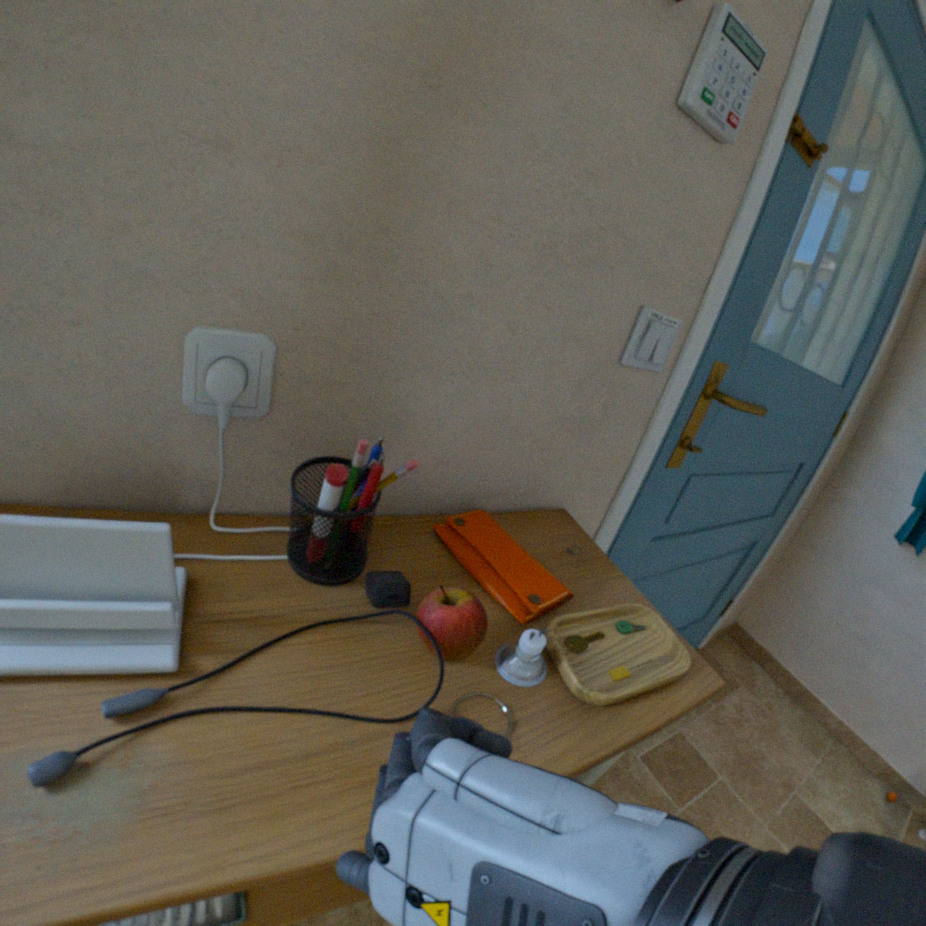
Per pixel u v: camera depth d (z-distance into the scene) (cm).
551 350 51.3
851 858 5.5
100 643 18.7
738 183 53.7
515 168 38.3
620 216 47.0
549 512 62.6
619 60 36.9
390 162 32.3
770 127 50.9
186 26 18.3
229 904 32.8
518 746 27.7
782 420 95.0
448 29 28.2
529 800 9.5
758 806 92.0
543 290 46.8
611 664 38.2
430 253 38.4
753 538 123.9
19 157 15.8
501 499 58.6
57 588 18.2
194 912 29.7
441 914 7.6
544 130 37.6
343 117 28.3
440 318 42.1
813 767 108.0
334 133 28.6
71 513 26.6
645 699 35.7
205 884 11.7
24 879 7.7
